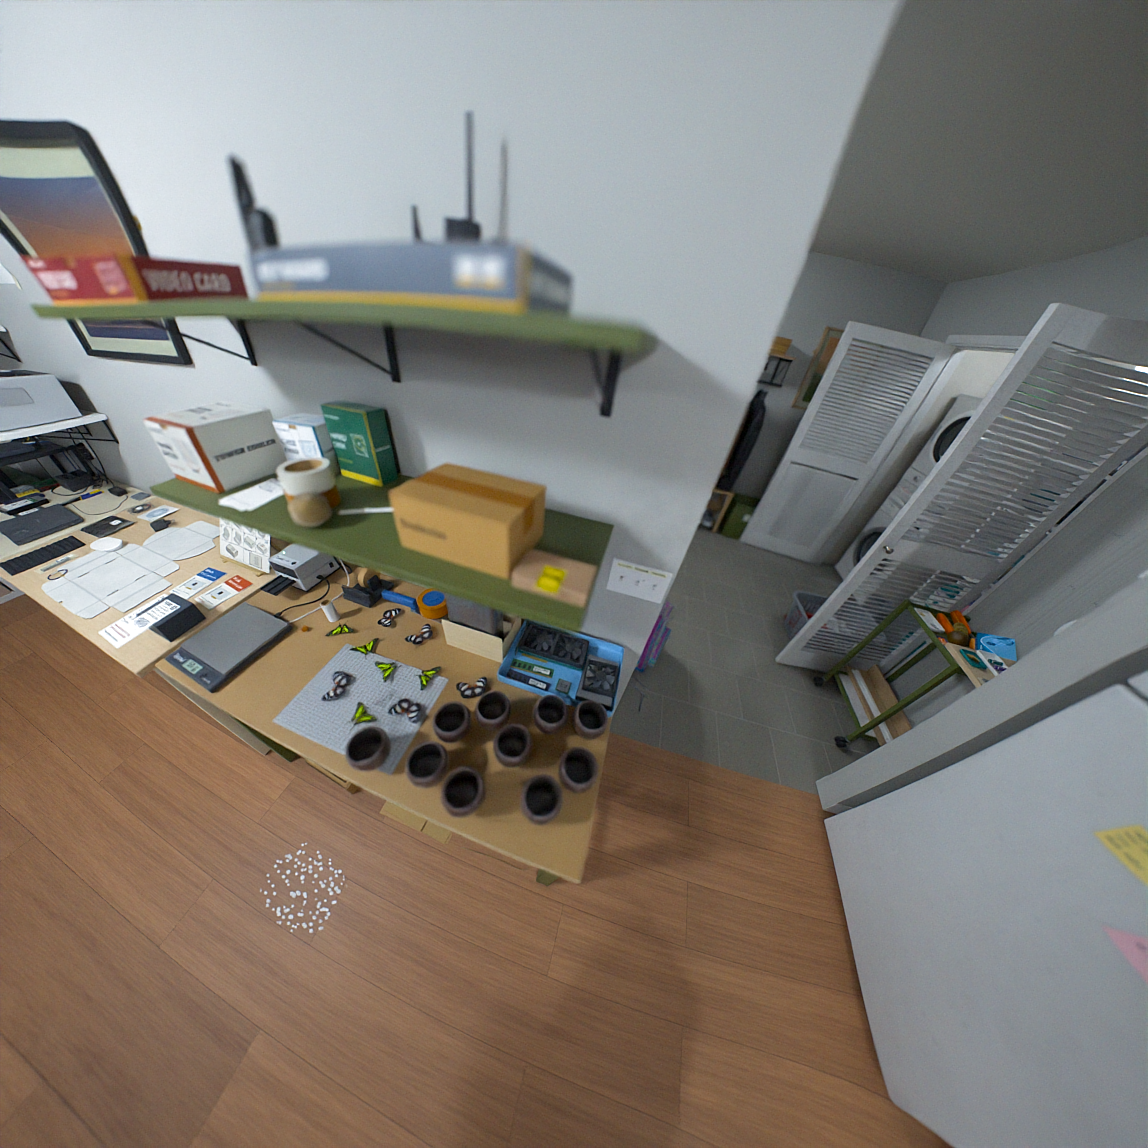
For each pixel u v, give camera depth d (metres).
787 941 0.947
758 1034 0.768
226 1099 0.596
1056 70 0.596
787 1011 0.808
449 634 0.918
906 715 1.541
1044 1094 0.492
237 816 1.045
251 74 0.417
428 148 0.439
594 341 0.265
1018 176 0.850
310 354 0.722
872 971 0.812
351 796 1.170
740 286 0.449
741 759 1.463
